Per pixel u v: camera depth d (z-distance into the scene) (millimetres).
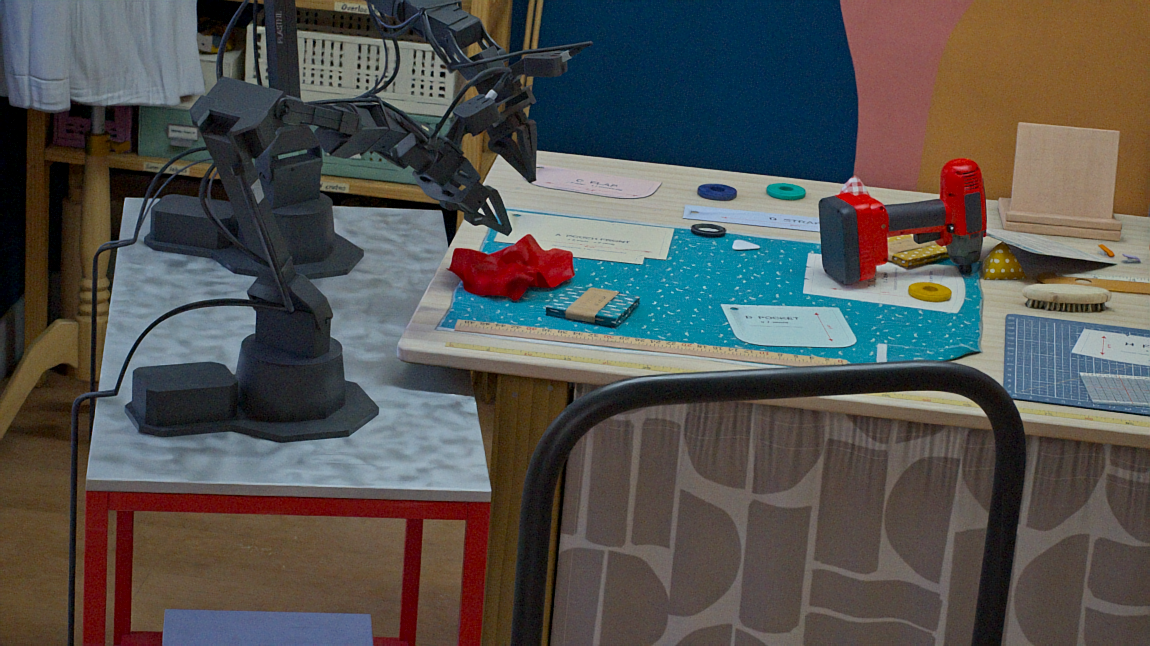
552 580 3925
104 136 5385
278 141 4110
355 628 4459
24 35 5091
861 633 3898
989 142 5881
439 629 5043
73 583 3736
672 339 3838
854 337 3892
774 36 5862
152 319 3919
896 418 3696
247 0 4083
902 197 4493
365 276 4140
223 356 3813
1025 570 3836
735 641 3931
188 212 4173
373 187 5687
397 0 3907
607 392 2689
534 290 3973
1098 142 4394
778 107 5909
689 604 3912
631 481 3858
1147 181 5869
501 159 4518
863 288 4083
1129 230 4425
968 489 3798
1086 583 3846
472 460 3557
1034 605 3850
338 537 5360
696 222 4302
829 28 5843
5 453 5599
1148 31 5769
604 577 3905
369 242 4278
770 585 3876
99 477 3426
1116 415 3706
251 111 3394
